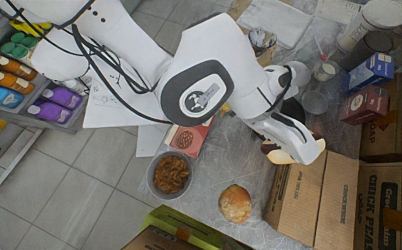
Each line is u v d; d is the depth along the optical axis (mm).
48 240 1257
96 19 253
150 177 578
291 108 600
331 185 468
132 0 1960
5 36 1118
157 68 347
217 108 273
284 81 325
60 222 1294
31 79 1148
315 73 723
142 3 2076
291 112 595
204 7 2032
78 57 490
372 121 703
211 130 660
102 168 1421
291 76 312
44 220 1301
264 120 351
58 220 1299
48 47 453
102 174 1405
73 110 1478
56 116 1336
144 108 799
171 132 612
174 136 607
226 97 272
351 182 470
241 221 516
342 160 490
